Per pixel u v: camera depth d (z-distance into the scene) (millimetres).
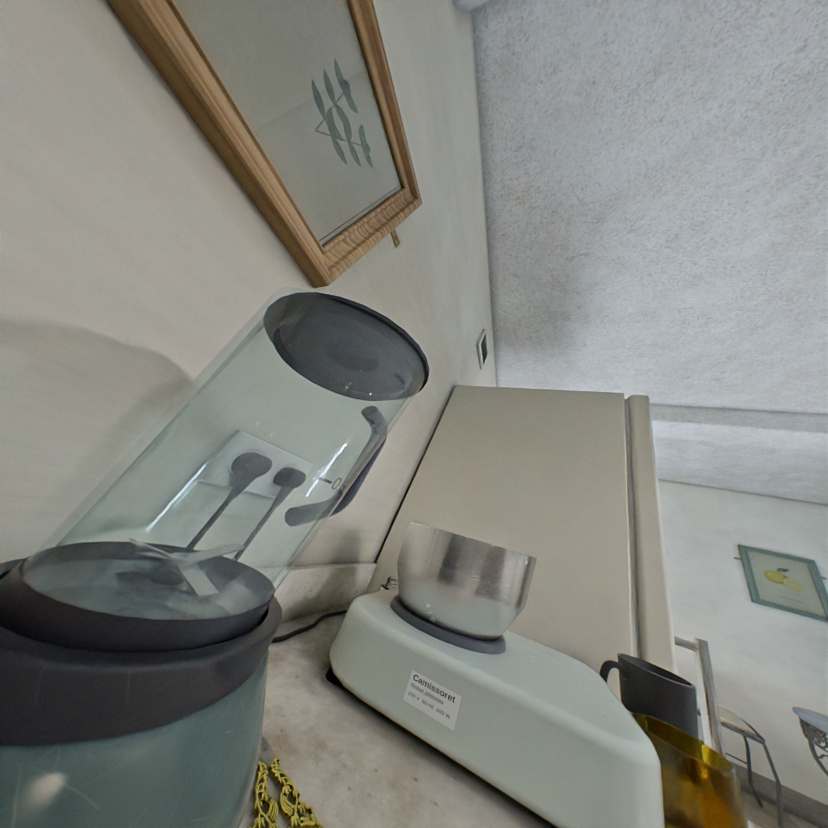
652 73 670
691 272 1043
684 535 2551
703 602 2233
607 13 616
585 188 903
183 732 82
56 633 80
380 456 652
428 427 914
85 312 204
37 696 68
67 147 184
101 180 199
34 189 175
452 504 760
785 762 1689
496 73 735
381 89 408
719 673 1978
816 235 855
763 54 610
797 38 583
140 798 71
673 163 798
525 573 383
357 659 313
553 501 694
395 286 576
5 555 191
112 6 188
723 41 609
